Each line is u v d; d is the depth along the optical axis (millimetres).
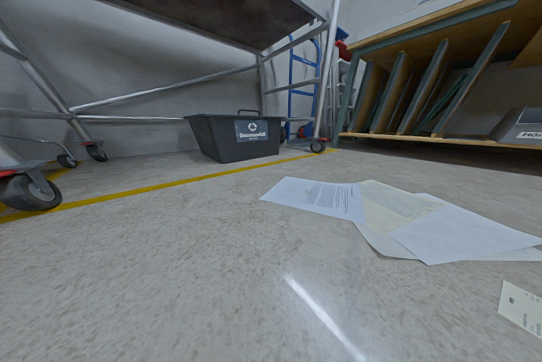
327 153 1023
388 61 1037
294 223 310
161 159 837
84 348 138
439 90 1077
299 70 1404
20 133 651
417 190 465
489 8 532
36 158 706
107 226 298
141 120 875
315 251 243
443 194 440
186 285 191
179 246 251
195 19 708
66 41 621
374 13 1307
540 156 960
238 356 133
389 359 132
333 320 158
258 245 254
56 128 703
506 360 132
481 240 266
